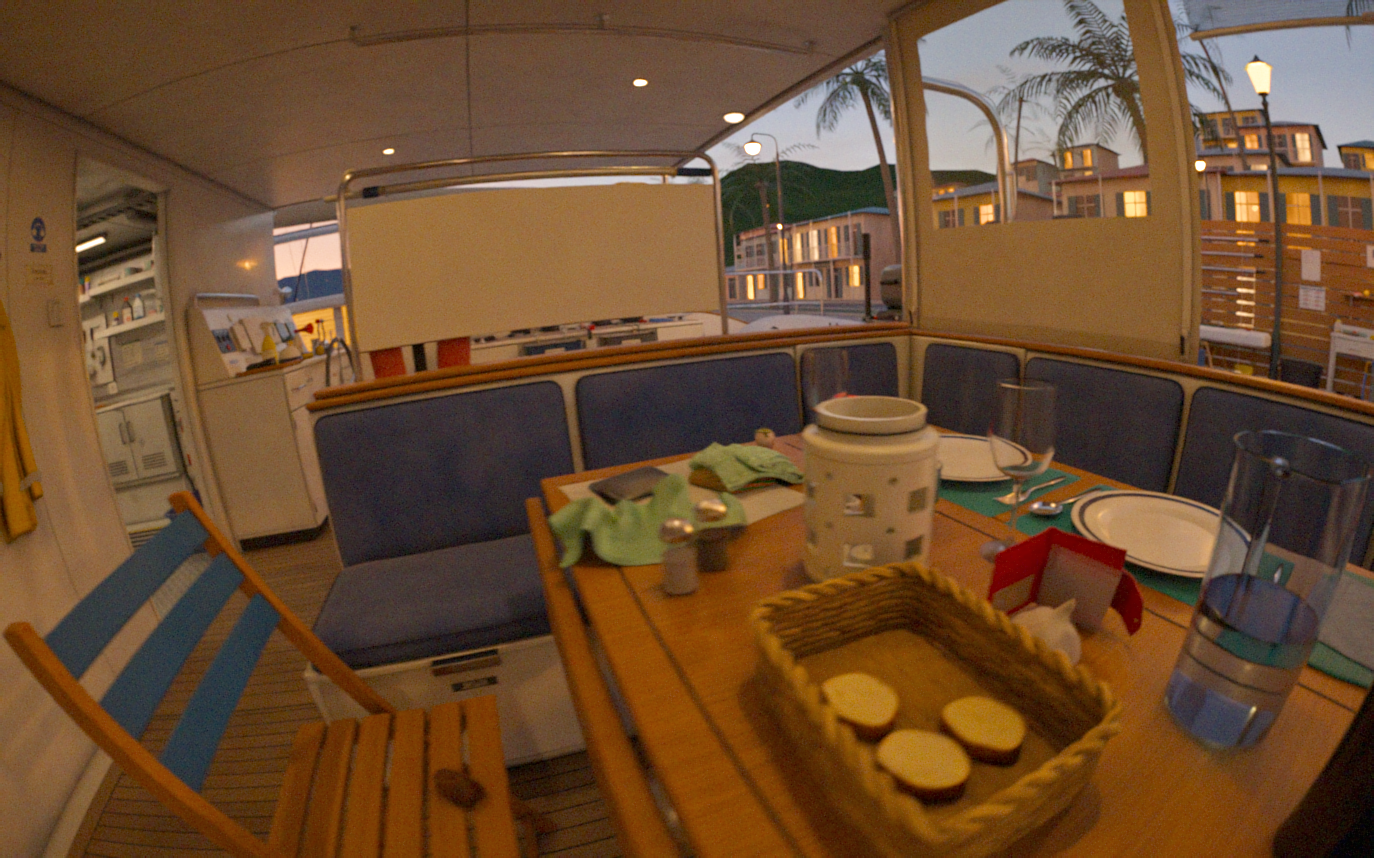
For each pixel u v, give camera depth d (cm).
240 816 80.2
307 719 119.1
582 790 105.9
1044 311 135.0
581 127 282.4
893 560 47.7
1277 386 74.0
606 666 110.9
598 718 41.6
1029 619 37.4
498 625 98.5
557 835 93.1
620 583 57.7
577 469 148.6
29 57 42.4
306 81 147.3
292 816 49.0
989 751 28.2
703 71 215.2
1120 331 113.4
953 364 164.1
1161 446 101.1
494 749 67.4
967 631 38.4
